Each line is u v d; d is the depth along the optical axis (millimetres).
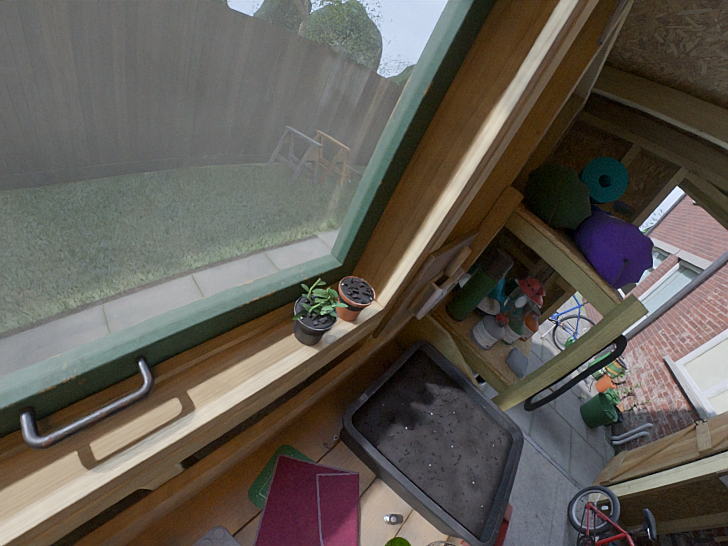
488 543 306
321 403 525
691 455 936
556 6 141
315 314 280
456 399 562
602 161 513
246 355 259
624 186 492
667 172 757
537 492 1322
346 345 386
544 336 3048
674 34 318
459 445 468
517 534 1063
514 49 181
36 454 103
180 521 259
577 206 516
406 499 407
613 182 509
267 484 359
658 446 1353
